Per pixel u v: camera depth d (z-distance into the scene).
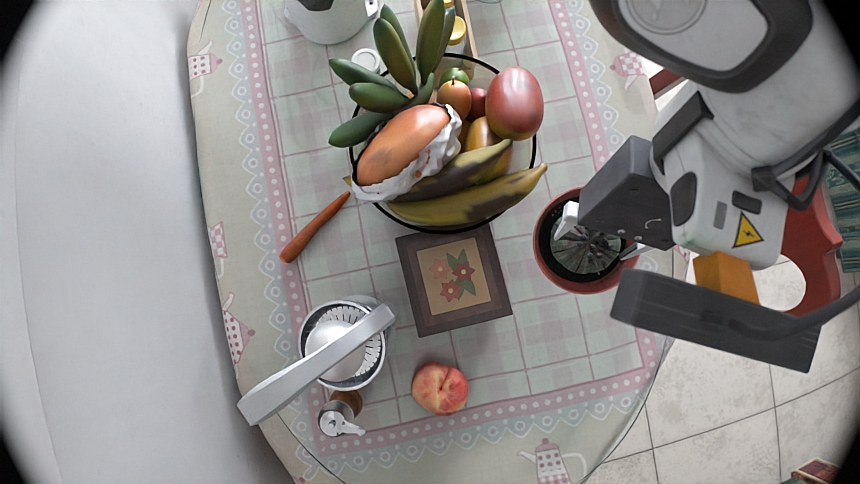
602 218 0.340
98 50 0.538
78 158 0.478
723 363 1.470
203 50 0.763
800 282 1.493
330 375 0.476
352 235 0.740
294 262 0.737
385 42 0.503
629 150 0.292
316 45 0.767
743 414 1.455
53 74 0.442
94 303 0.466
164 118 0.707
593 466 0.709
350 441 0.713
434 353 0.725
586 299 0.733
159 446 0.521
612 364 0.724
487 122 0.597
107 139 0.542
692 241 0.220
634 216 0.326
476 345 0.726
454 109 0.586
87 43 0.513
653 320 0.200
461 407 0.653
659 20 0.176
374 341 0.576
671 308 0.200
